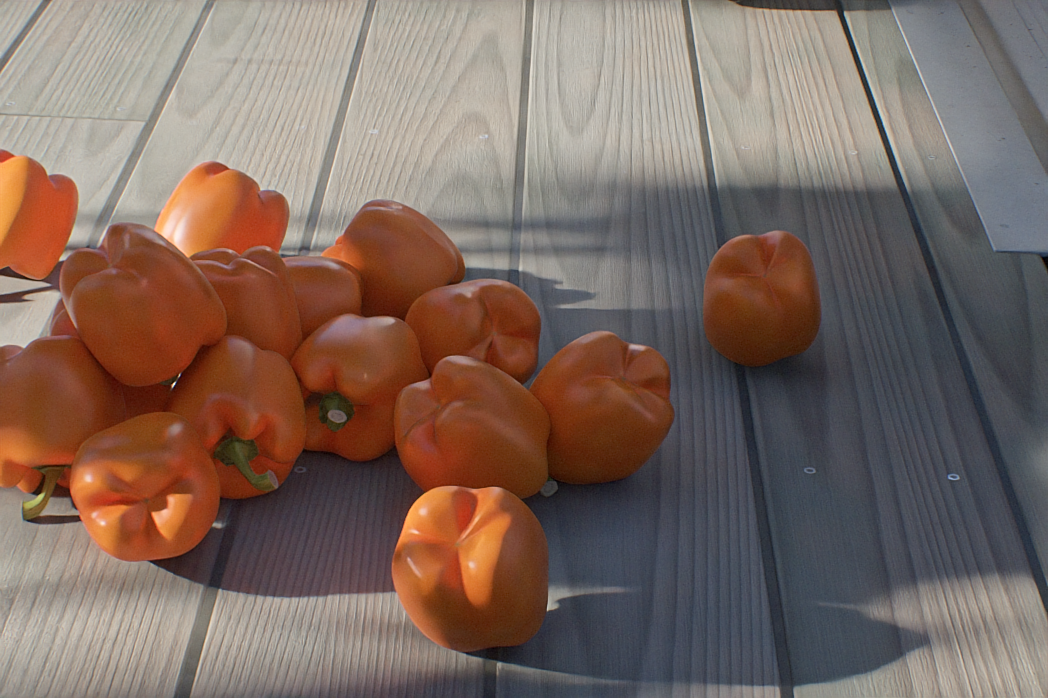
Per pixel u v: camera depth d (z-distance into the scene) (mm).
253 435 1244
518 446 1246
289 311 1331
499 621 1118
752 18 2162
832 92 1977
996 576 1251
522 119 1890
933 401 1442
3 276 1552
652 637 1180
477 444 1232
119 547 1176
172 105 1874
